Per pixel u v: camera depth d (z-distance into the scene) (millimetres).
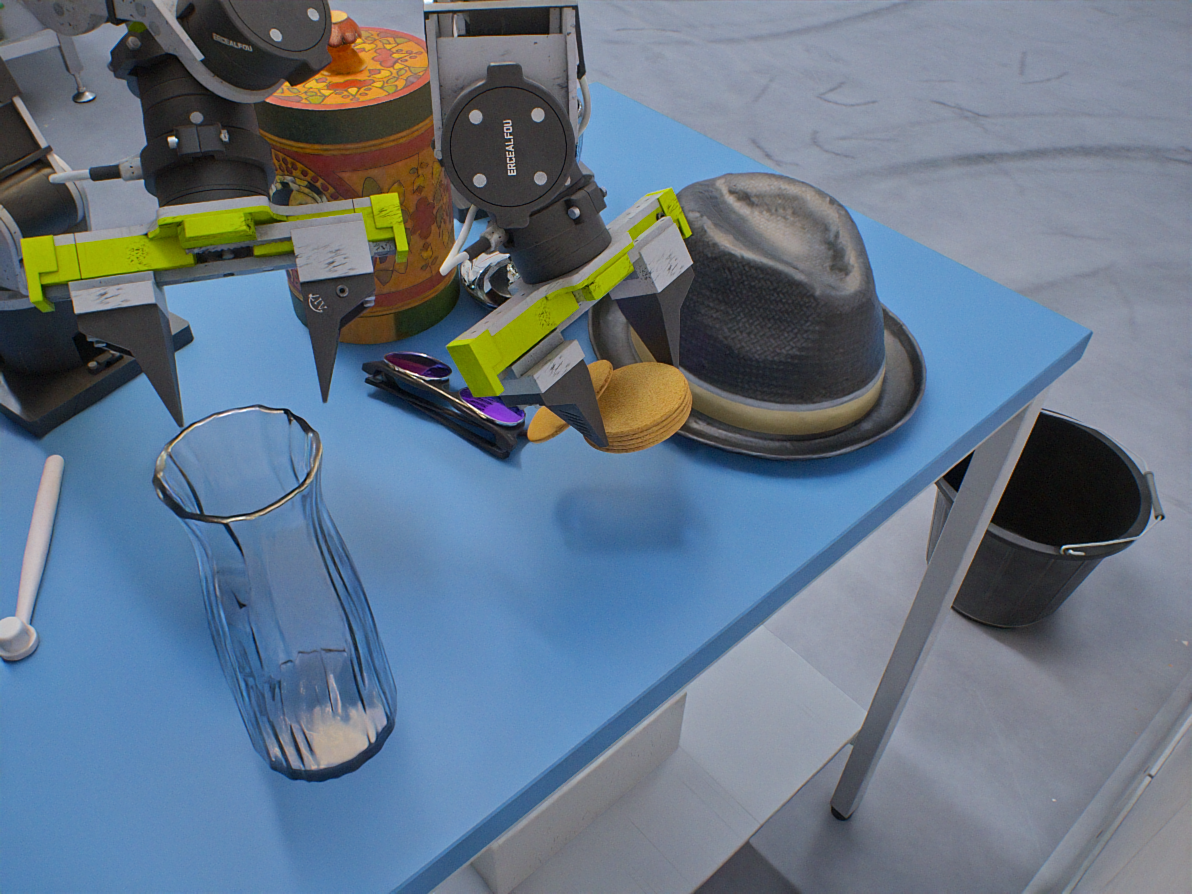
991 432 756
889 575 1732
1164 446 1977
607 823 1170
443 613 593
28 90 3076
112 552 623
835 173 2753
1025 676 1586
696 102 3060
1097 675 1589
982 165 2801
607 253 540
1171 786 833
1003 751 1491
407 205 709
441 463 684
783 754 1237
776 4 3665
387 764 523
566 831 1128
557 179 458
